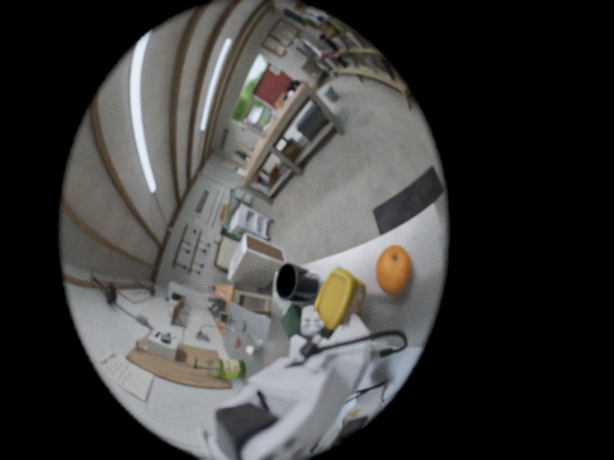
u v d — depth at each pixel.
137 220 1.380
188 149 2.509
